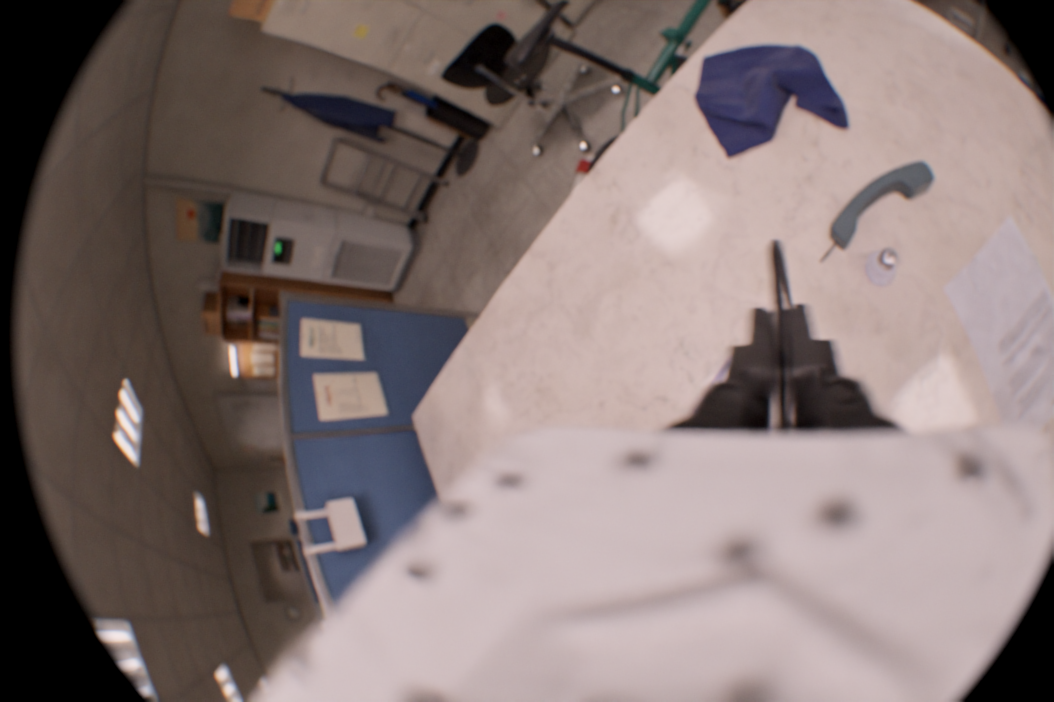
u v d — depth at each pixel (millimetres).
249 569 3324
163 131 894
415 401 1394
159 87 652
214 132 1222
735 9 680
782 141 412
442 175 2654
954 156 201
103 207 560
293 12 816
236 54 938
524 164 1916
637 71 1380
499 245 2017
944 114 193
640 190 600
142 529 867
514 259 1912
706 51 488
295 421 959
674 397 540
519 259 1882
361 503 949
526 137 1927
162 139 925
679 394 534
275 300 2622
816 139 372
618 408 612
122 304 1005
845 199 351
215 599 1851
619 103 1456
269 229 1813
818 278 388
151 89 598
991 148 137
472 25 1405
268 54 1097
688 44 800
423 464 1219
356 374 1270
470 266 2220
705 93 472
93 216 480
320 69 1413
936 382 253
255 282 2135
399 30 1239
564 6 640
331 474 940
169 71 638
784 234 423
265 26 777
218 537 3053
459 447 965
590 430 51
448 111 1957
